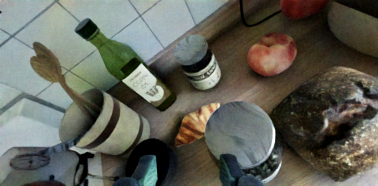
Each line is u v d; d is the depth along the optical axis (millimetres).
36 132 397
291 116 257
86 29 260
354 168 209
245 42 456
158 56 466
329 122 221
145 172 120
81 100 364
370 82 225
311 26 395
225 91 406
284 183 272
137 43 427
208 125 194
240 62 430
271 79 371
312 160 237
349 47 335
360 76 238
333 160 217
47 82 398
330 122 221
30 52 344
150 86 374
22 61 349
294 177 270
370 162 203
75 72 410
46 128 401
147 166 127
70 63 391
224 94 403
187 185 334
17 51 334
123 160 432
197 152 360
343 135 211
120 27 383
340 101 218
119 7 356
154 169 137
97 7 339
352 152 206
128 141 373
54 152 230
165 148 321
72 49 373
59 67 317
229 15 467
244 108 186
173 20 425
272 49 319
